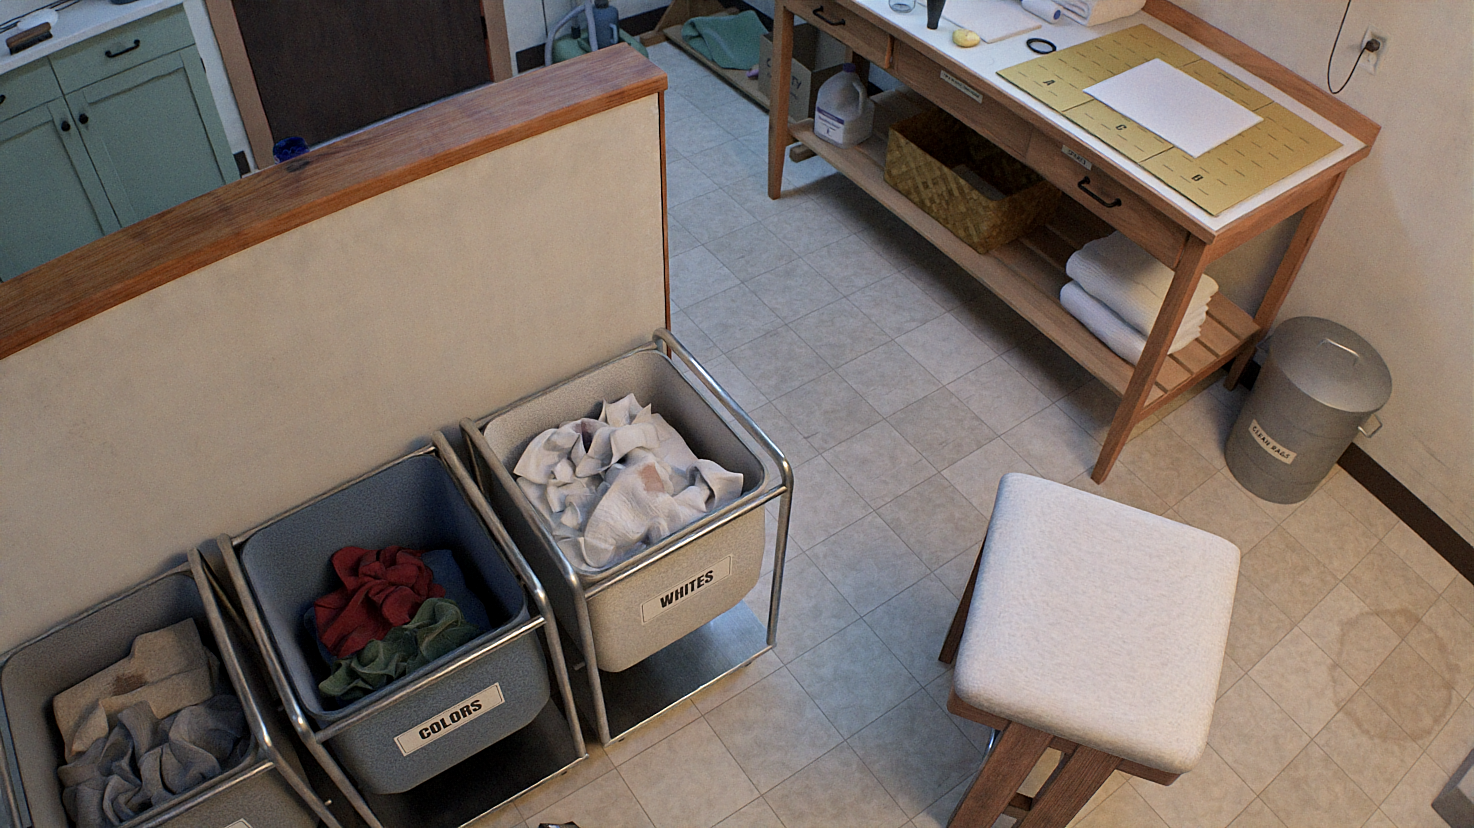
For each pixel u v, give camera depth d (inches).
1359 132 87.18
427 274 65.23
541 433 76.37
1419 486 98.02
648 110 66.71
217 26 125.36
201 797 55.63
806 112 141.94
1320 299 100.45
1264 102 90.45
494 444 75.68
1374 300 94.50
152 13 108.27
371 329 65.46
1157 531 70.19
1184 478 105.71
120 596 64.56
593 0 158.39
